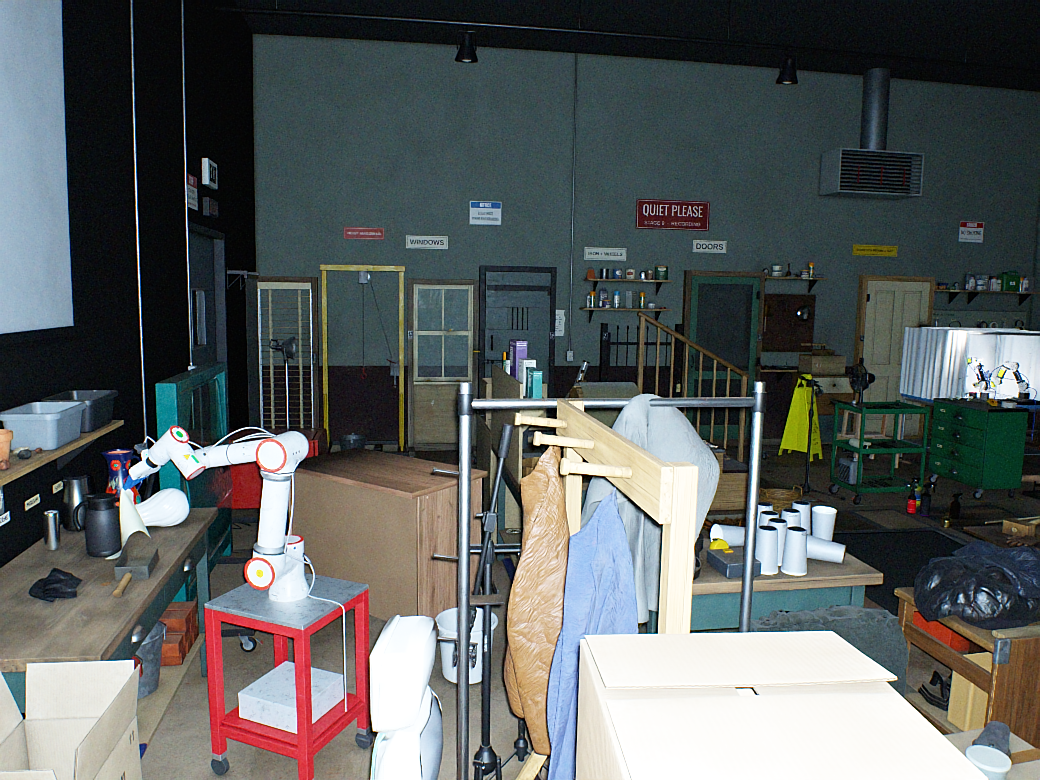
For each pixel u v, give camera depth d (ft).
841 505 21.991
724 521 20.495
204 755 9.642
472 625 7.586
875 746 2.396
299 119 26.624
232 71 22.792
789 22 24.105
